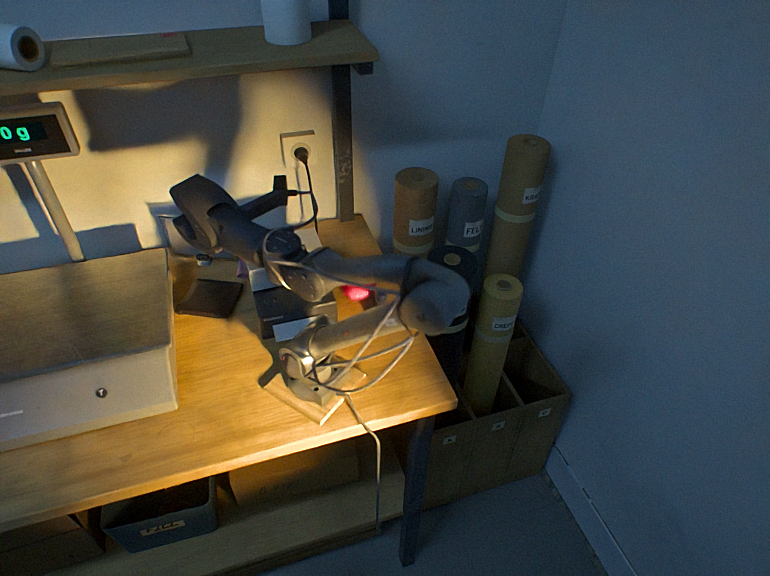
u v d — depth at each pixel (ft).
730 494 3.698
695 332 3.707
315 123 4.287
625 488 4.847
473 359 4.911
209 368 3.554
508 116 4.828
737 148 3.129
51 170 3.879
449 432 4.863
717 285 3.455
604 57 4.014
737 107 3.078
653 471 4.428
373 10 3.862
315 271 2.559
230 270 4.308
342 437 3.271
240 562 4.388
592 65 4.155
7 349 3.189
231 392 3.413
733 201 3.223
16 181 3.852
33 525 3.796
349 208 4.761
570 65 4.403
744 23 2.940
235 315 3.929
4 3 3.173
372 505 4.770
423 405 3.371
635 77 3.763
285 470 4.526
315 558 5.436
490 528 5.702
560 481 5.905
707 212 3.416
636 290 4.188
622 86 3.898
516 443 5.460
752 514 3.553
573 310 5.070
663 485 4.344
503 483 6.034
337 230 4.749
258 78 3.918
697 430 3.871
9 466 3.001
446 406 3.421
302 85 4.054
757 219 3.098
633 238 4.104
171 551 4.439
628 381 4.504
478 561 5.448
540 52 4.509
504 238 4.992
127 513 4.565
